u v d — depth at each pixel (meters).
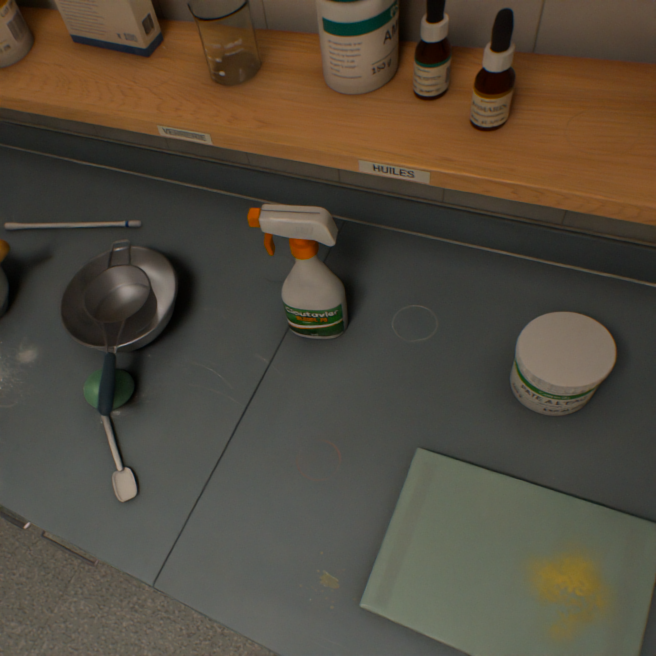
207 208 1.041
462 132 0.589
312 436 0.809
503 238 0.846
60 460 0.883
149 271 0.959
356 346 0.855
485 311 0.833
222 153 0.981
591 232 0.779
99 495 0.843
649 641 0.623
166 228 1.042
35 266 1.074
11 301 1.049
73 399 0.926
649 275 0.785
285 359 0.872
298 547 0.748
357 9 0.568
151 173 1.099
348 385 0.831
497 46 0.518
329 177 0.916
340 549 0.735
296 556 0.744
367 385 0.824
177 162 1.038
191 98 0.707
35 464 0.889
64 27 0.838
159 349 0.931
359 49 0.600
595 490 0.699
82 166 1.167
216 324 0.927
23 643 1.707
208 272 0.977
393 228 0.929
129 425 0.882
